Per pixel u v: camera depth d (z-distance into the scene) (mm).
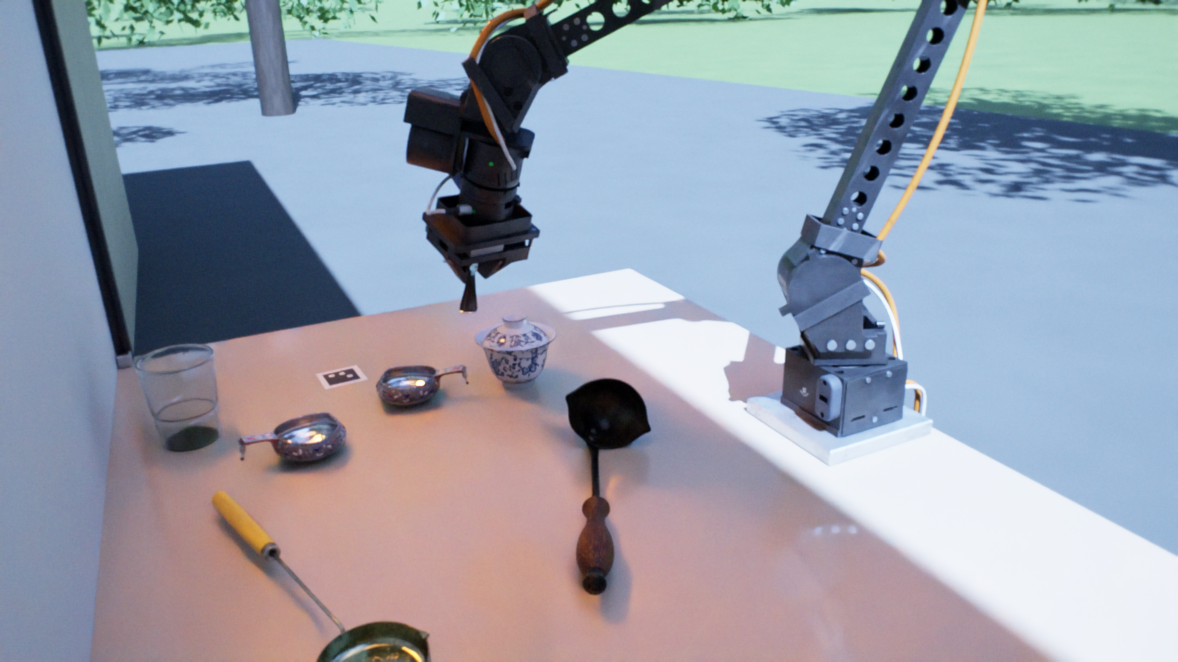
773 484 820
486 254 865
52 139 954
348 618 658
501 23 775
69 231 950
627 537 747
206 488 847
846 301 835
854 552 715
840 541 730
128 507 818
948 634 618
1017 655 595
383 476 858
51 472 622
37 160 827
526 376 1025
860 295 833
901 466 842
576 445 906
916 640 614
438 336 1219
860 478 824
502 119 778
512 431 940
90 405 860
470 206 843
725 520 766
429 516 788
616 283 1420
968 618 633
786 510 777
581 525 766
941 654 600
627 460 872
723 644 618
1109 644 601
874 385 861
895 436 875
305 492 834
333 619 623
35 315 677
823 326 848
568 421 958
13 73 784
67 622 576
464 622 650
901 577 681
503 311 1309
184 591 695
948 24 767
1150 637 606
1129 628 615
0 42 747
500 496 816
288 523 784
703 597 668
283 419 986
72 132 1056
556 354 1142
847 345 851
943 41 772
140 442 944
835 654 604
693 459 870
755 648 613
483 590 685
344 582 700
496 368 1024
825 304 837
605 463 868
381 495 825
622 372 1079
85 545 692
